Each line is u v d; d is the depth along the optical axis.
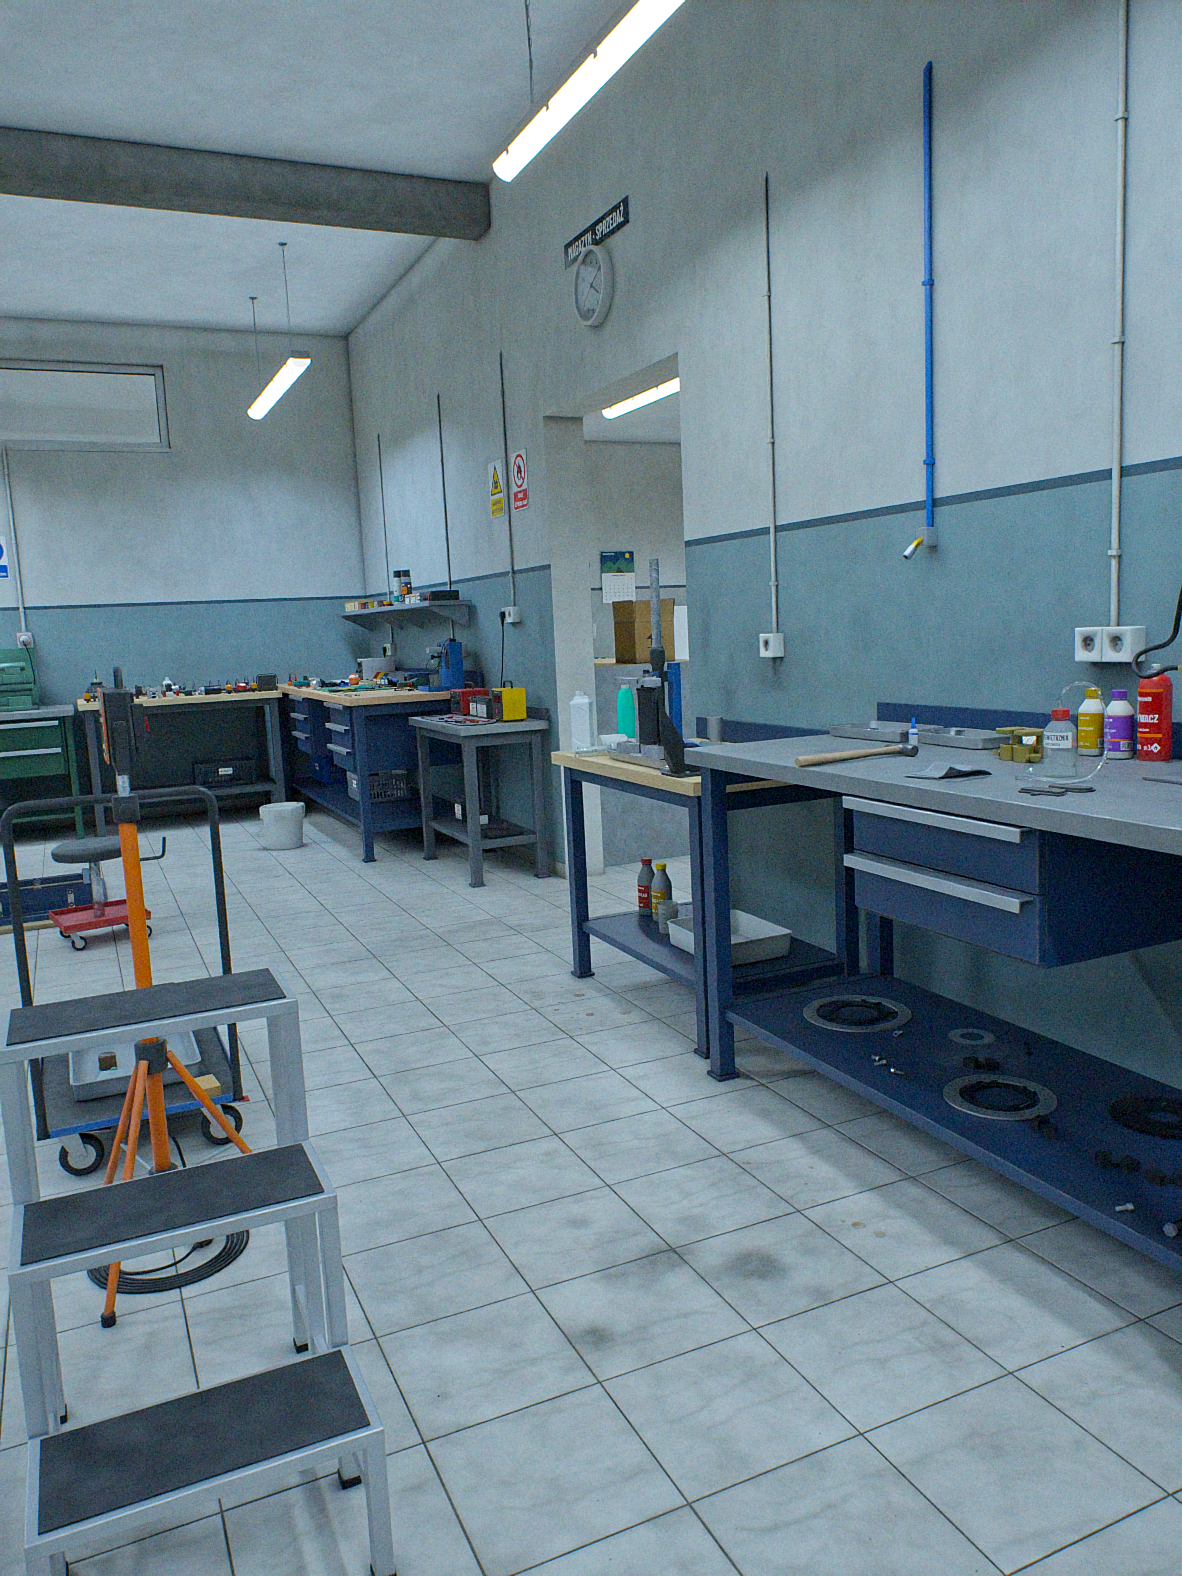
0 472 7.653
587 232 4.752
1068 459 2.649
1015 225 2.721
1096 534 2.598
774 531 3.738
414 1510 1.648
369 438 8.207
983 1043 2.765
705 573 4.170
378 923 4.982
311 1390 1.564
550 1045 3.443
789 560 3.688
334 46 4.287
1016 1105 2.408
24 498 7.727
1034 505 2.753
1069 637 2.697
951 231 2.909
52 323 7.689
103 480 7.916
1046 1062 2.636
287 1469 1.441
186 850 6.936
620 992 3.908
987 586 2.917
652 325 4.343
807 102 3.378
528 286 5.368
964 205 2.861
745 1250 2.282
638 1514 1.621
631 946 3.732
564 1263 2.266
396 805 6.996
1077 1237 2.273
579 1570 1.530
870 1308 2.074
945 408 2.990
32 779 7.925
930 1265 2.200
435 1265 2.280
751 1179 2.568
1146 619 2.501
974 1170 2.562
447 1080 3.213
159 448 8.113
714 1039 3.125
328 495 8.556
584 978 4.076
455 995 3.954
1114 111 2.449
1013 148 2.704
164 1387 1.946
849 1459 1.707
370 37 4.234
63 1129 2.652
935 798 2.181
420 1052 3.435
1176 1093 2.440
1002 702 2.910
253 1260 2.330
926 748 2.814
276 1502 1.675
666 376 4.616
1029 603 2.797
